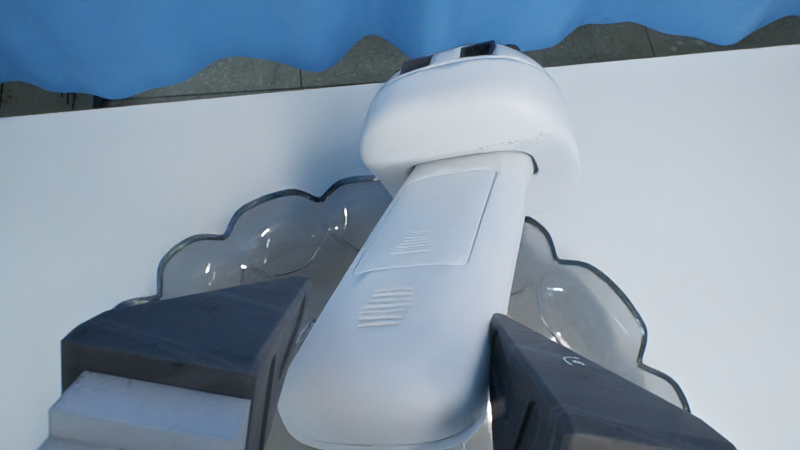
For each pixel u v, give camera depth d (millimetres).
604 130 378
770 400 322
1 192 335
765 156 379
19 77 358
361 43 1417
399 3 351
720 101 392
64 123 354
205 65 373
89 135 352
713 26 397
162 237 332
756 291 345
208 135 357
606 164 369
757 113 391
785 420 319
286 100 370
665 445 79
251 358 78
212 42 360
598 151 372
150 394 74
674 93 392
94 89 354
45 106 993
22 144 347
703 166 373
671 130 381
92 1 291
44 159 345
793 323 339
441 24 350
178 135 356
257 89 1351
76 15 293
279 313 102
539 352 110
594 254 346
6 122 351
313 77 1373
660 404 93
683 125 383
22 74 352
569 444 78
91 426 69
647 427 82
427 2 333
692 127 383
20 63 335
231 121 362
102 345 75
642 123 382
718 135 383
